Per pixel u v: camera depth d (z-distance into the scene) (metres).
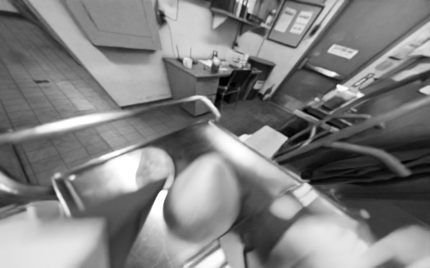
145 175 0.205
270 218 0.055
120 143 1.131
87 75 1.801
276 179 0.321
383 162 0.265
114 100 1.252
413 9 1.163
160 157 0.242
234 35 1.566
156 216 0.208
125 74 1.129
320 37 1.630
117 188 0.224
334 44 1.620
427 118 0.441
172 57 1.282
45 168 0.857
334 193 0.941
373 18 1.323
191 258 0.179
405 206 0.630
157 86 1.441
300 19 1.597
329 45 1.654
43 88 1.405
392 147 0.556
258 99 2.665
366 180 0.609
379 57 1.406
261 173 0.324
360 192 0.812
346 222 0.280
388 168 0.266
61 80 1.581
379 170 0.588
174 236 0.071
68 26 0.734
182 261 0.178
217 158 0.106
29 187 0.163
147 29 0.890
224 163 0.106
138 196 0.056
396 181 0.548
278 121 2.154
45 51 2.017
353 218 0.283
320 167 0.754
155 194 0.067
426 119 0.443
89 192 0.210
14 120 1.054
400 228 0.730
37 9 0.635
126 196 0.055
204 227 0.070
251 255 0.165
